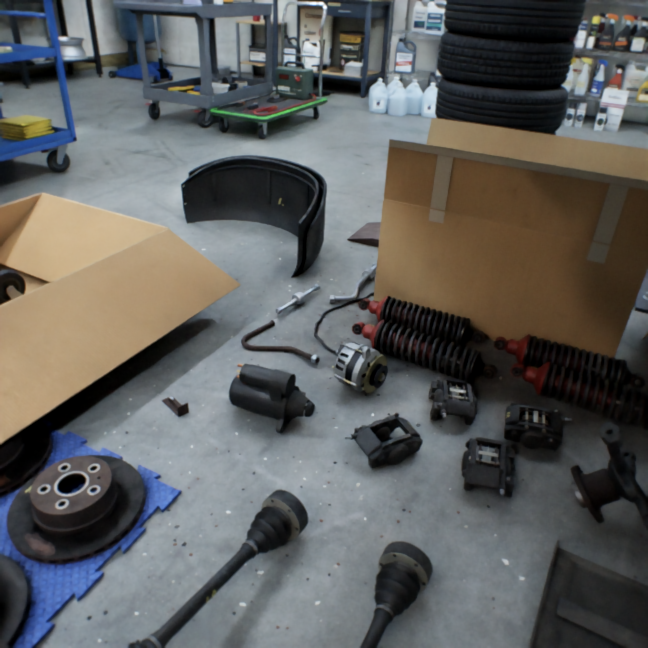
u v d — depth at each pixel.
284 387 1.388
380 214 2.808
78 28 6.355
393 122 4.688
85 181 3.073
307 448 1.389
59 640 0.962
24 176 3.112
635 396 1.465
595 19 4.577
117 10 6.400
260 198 2.614
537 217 1.599
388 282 1.930
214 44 4.851
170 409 1.492
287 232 2.561
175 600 1.035
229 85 4.419
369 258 2.356
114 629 0.983
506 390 1.621
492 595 1.069
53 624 0.976
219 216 2.656
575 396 1.517
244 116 3.909
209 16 3.854
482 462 1.371
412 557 1.020
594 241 1.557
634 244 1.513
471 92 2.544
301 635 0.989
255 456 1.359
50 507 1.097
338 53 6.103
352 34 5.580
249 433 1.426
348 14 5.321
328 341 1.804
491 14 2.371
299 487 1.281
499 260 1.710
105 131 4.054
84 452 1.332
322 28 4.318
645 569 1.128
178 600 1.036
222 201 2.641
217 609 1.024
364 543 1.159
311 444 1.401
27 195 2.852
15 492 1.221
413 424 1.480
